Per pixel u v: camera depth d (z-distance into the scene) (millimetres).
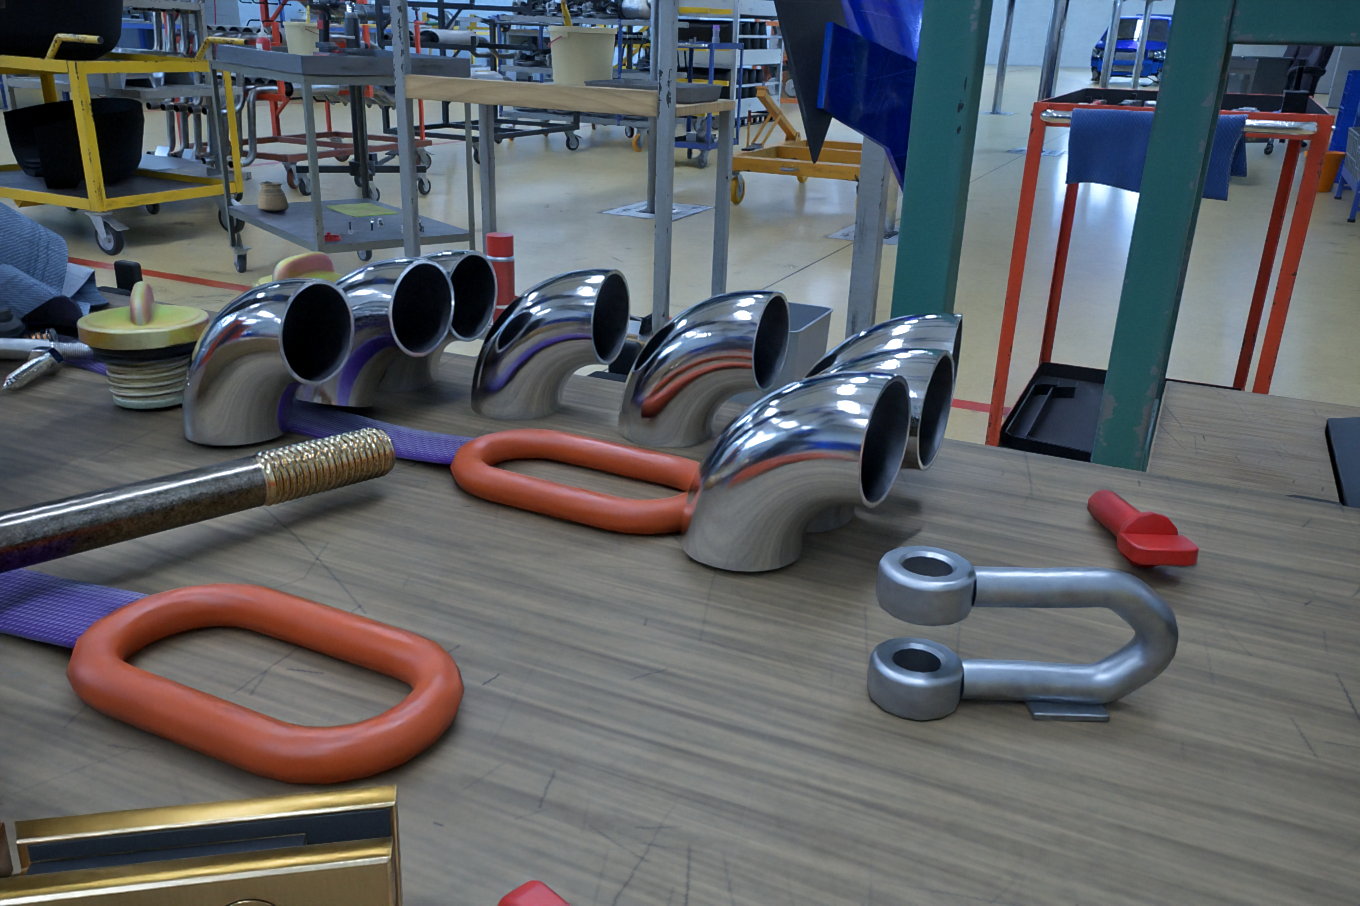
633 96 2369
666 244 2444
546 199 6922
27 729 284
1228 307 4695
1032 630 347
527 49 8705
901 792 271
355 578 364
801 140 7902
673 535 402
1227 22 630
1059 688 303
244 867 183
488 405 512
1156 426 1075
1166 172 664
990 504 439
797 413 346
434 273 498
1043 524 423
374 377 504
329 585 359
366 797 200
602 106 2405
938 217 603
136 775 268
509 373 503
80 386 536
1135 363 703
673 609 351
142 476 437
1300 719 307
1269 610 365
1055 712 302
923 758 284
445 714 280
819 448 340
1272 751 293
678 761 279
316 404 518
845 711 302
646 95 2356
